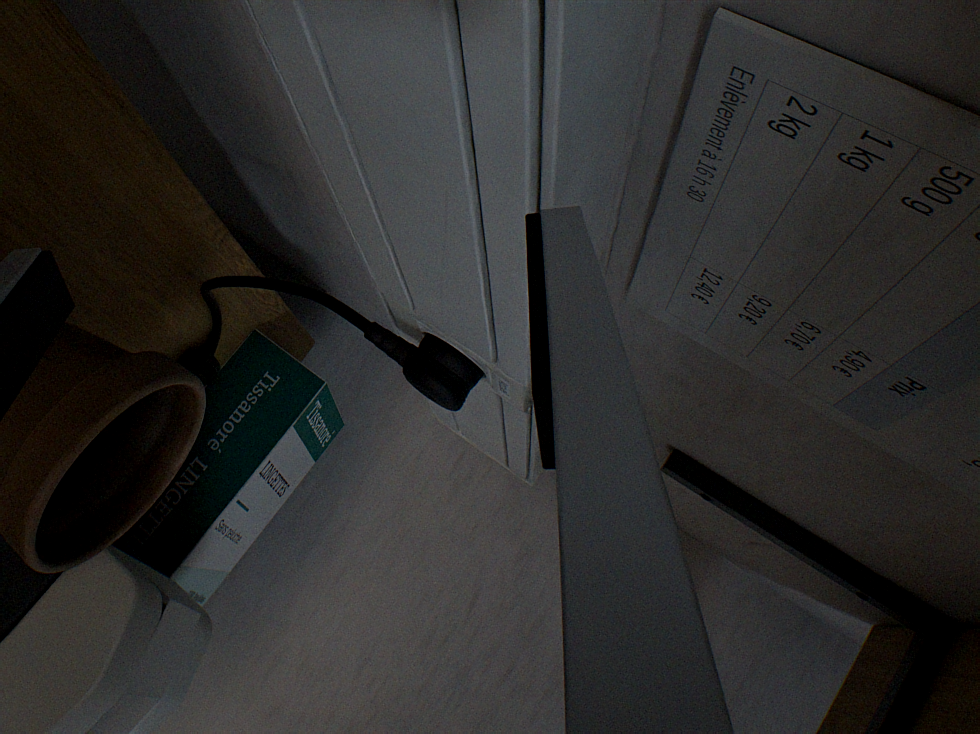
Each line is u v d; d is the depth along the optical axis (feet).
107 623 1.334
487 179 0.750
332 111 0.876
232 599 2.532
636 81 0.763
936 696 1.315
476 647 2.317
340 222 2.012
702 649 0.177
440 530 2.501
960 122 0.543
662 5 0.668
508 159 0.688
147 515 2.014
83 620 1.341
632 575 0.198
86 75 1.327
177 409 1.459
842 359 0.909
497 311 1.078
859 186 0.665
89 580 1.379
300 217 2.265
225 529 2.062
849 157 0.647
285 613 2.478
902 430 0.945
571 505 0.222
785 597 2.185
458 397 1.417
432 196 0.884
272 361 2.193
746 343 1.043
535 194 0.739
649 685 0.173
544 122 0.607
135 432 1.484
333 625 2.432
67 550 1.324
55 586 1.380
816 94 0.618
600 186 0.869
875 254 0.721
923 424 0.900
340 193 1.115
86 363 1.300
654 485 0.221
